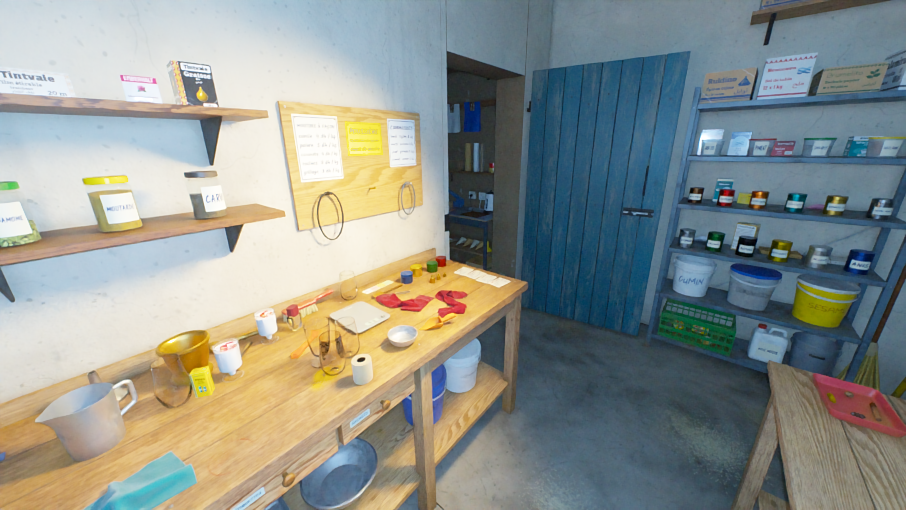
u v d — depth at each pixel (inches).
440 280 68.76
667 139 87.49
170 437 32.26
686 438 69.62
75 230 33.95
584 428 72.33
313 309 55.86
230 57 43.44
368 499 49.99
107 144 36.29
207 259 45.62
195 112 34.16
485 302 59.01
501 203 119.24
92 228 34.72
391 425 63.12
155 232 33.45
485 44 84.35
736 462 64.30
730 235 92.65
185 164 41.85
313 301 55.58
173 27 38.67
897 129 70.25
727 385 84.59
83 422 29.00
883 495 29.26
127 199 33.15
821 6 69.49
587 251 106.50
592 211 102.42
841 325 77.35
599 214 101.55
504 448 67.80
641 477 61.63
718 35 84.50
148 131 38.64
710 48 86.06
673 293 94.62
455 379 69.77
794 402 39.73
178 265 43.21
